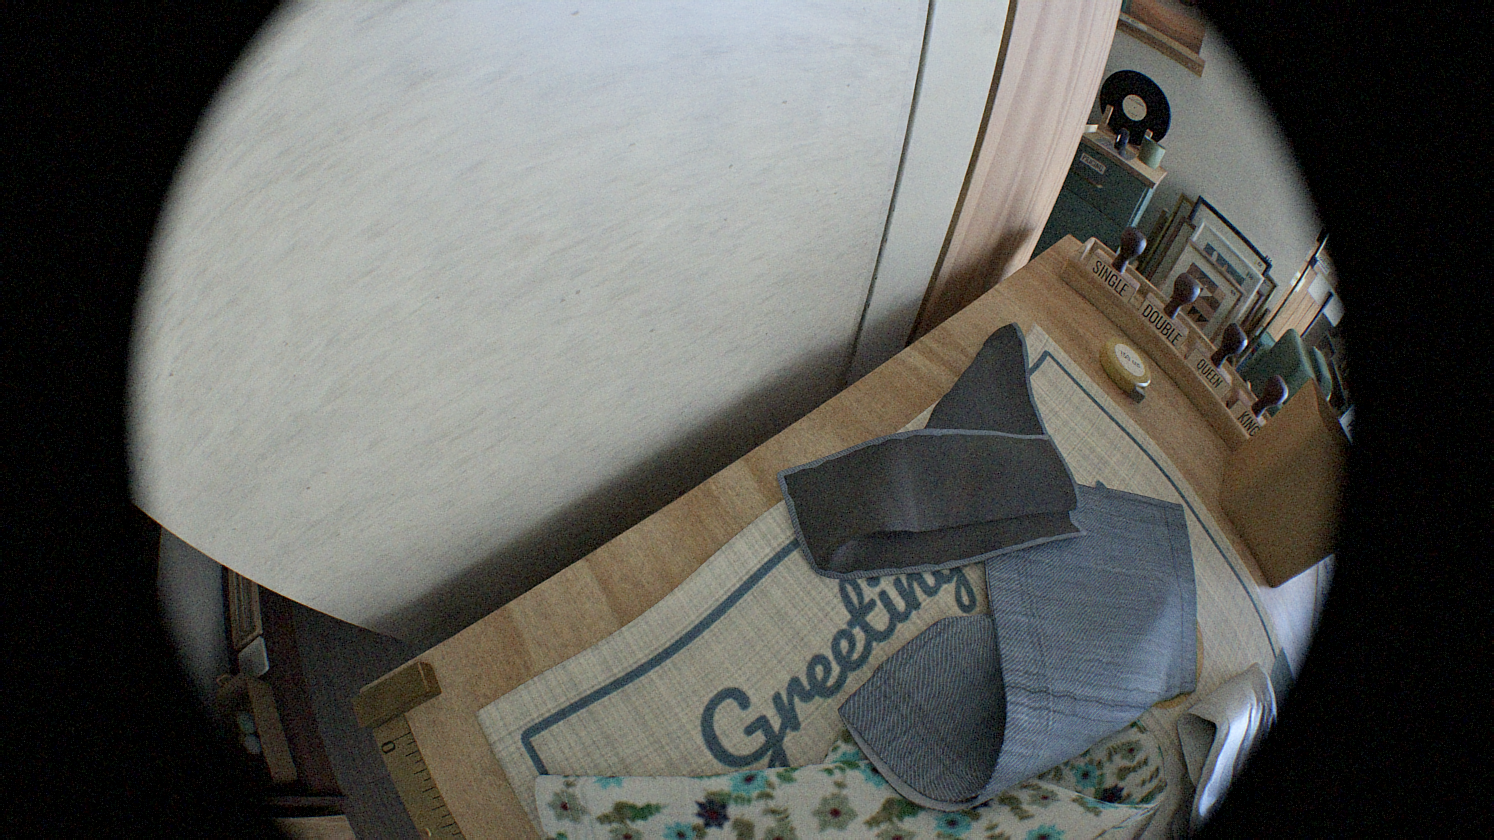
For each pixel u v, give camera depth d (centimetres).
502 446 16.6
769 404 29.1
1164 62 67.9
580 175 11.2
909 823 10.8
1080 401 24.9
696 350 20.5
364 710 12.9
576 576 19.1
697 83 11.0
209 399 6.1
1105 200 94.9
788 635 17.6
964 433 22.3
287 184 5.5
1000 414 23.8
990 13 13.8
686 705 15.9
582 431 19.3
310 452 10.1
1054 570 18.0
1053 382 25.8
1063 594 16.8
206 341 5.4
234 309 5.9
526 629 17.5
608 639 17.3
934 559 19.3
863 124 16.1
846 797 12.0
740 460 22.7
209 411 6.3
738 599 18.6
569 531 24.4
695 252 16.2
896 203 21.6
